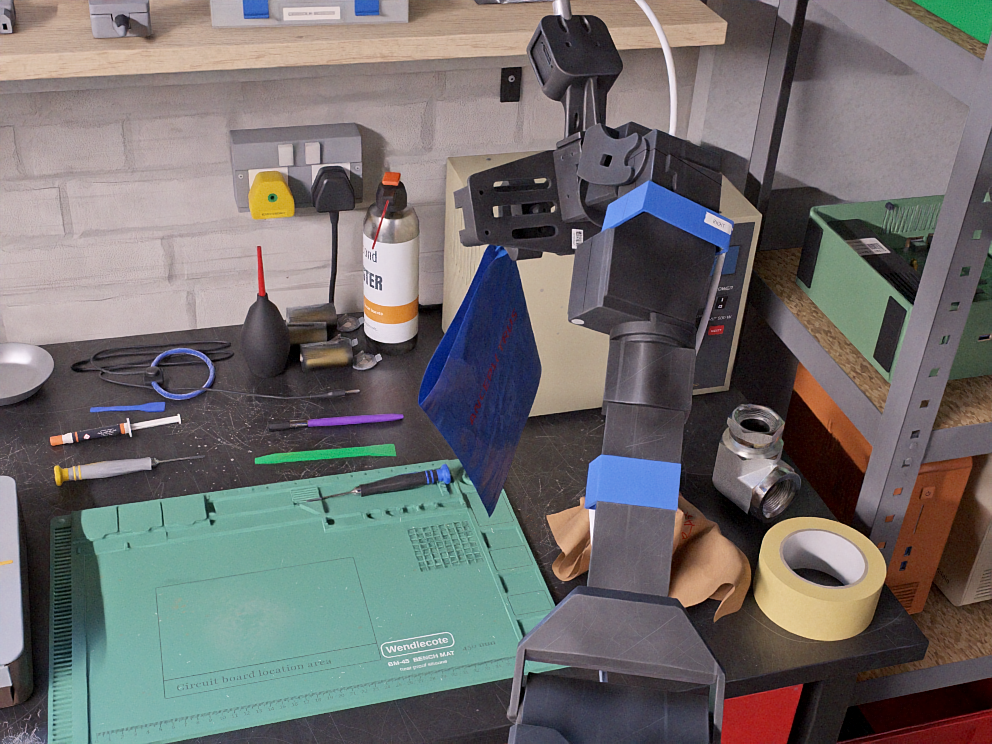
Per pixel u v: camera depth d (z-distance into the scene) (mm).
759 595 1178
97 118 1367
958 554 1575
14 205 1395
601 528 622
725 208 1338
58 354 1462
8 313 1469
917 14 1168
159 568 1175
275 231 1506
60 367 1441
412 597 1162
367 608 1147
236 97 1398
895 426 1259
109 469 1276
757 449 1246
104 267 1469
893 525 1331
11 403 1358
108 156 1394
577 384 1390
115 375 1433
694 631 600
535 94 1501
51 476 1281
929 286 1176
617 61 757
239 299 1544
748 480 1253
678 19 1182
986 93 1066
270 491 1268
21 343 1423
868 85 1547
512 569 1196
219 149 1426
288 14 1100
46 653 1086
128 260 1472
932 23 1149
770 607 1163
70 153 1380
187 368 1453
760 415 1276
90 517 1216
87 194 1412
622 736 575
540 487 1309
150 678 1065
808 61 1503
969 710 1923
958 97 1108
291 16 1102
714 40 1189
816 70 1514
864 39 1508
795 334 1442
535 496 1296
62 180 1396
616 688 601
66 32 1064
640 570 615
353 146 1426
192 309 1533
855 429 1485
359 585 1171
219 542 1209
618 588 612
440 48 1115
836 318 1424
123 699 1045
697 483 1329
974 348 1330
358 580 1176
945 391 1330
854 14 1250
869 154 1608
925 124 1607
